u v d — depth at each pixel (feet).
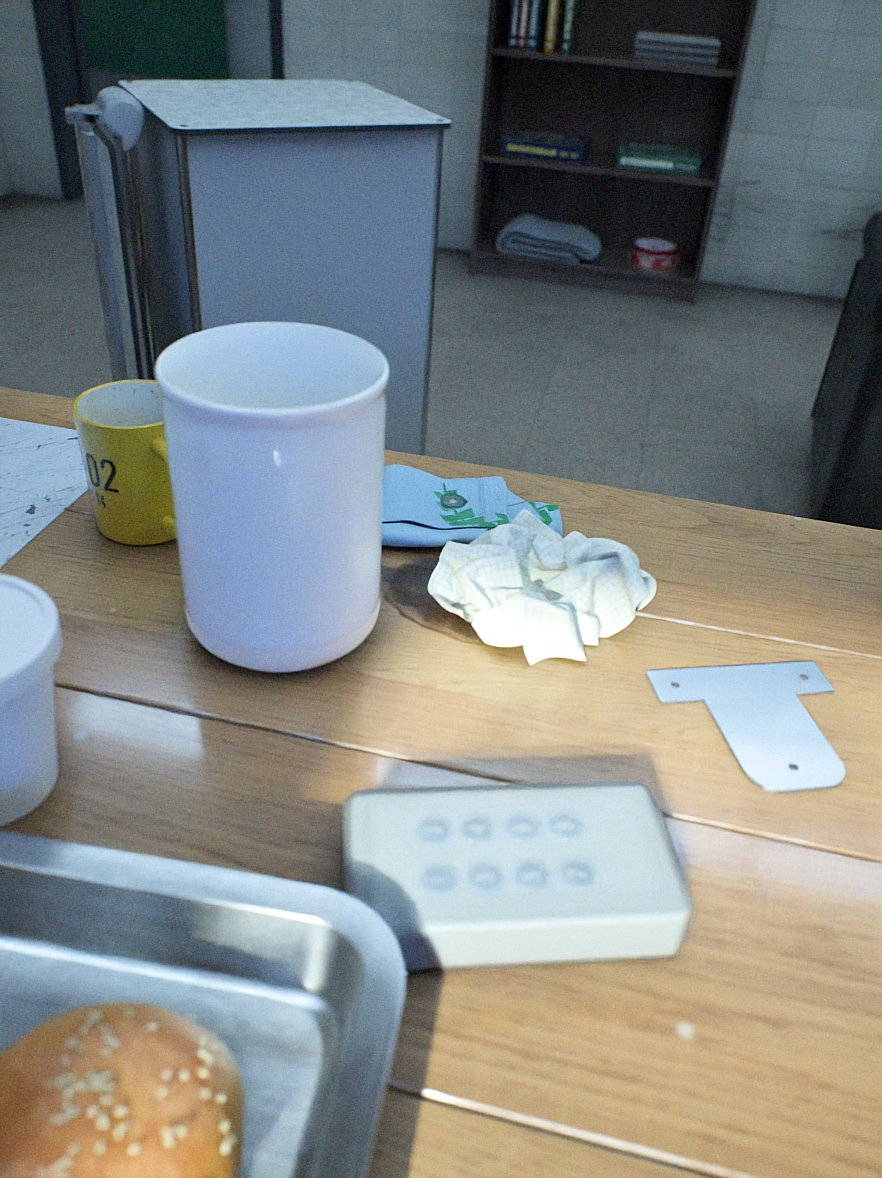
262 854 1.628
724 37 11.132
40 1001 1.378
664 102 11.629
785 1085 1.356
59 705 1.892
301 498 1.743
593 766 1.843
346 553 1.867
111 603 2.169
